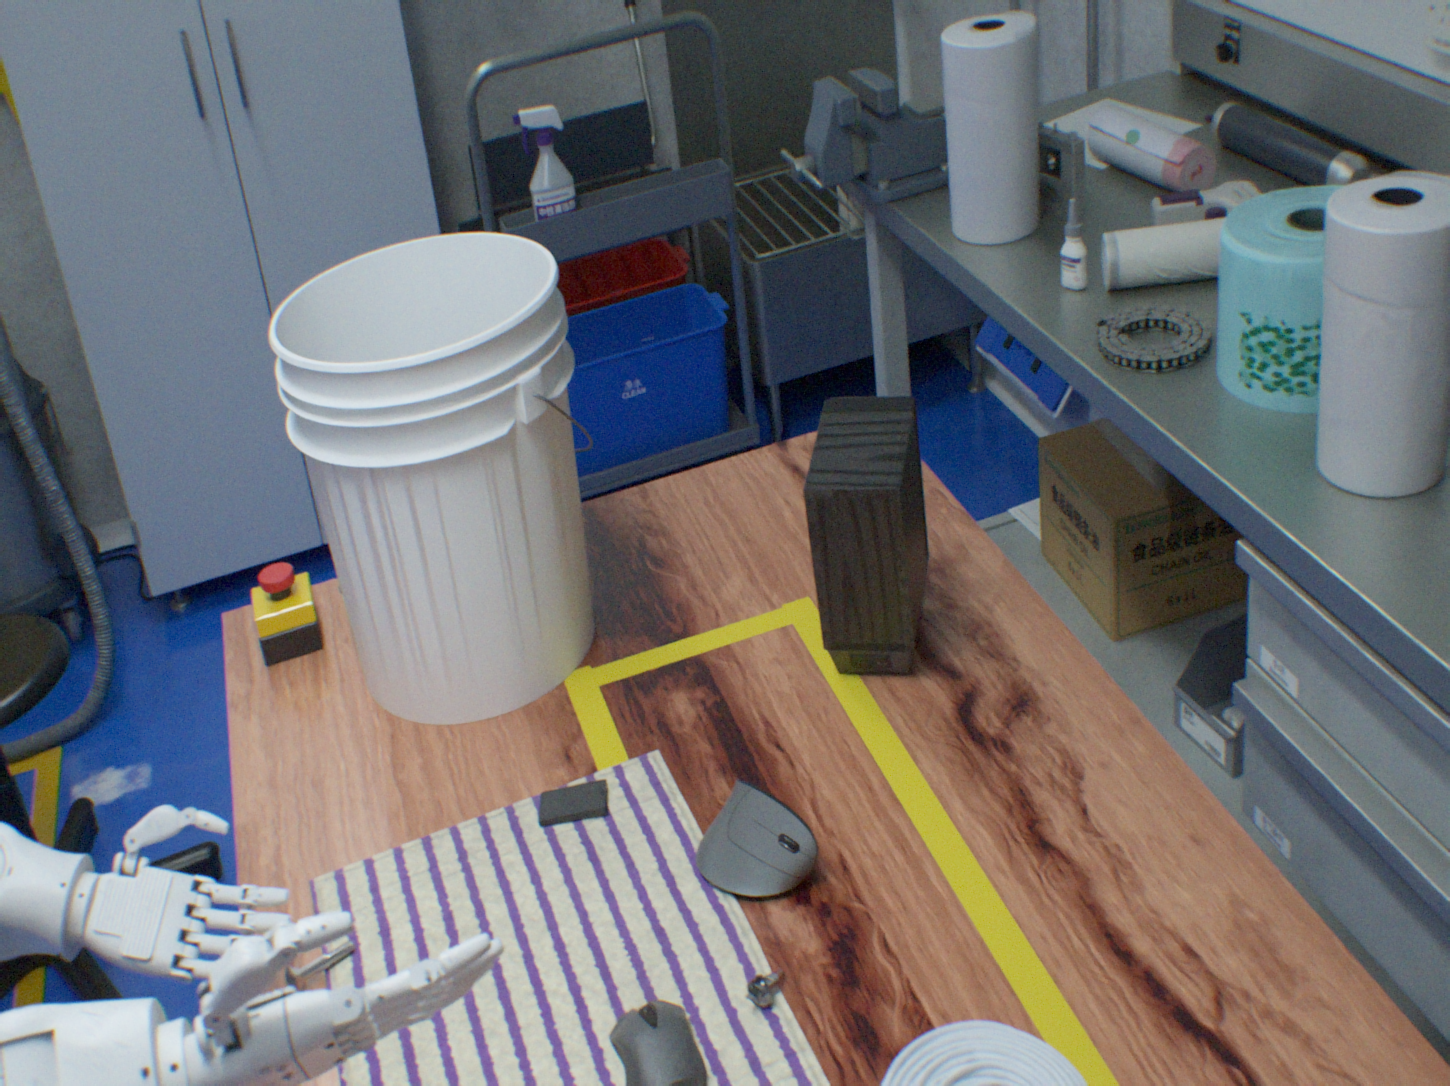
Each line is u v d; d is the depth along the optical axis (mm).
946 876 1452
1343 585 1642
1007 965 1357
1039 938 1377
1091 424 2966
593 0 3999
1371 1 2434
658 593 1896
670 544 1980
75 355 3919
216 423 3626
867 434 1633
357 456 1614
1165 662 2733
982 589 1807
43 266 3824
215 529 3713
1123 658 2758
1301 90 2581
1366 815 1690
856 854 1492
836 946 1403
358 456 1614
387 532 1647
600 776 1633
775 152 4266
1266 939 1340
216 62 3356
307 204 3516
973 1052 1210
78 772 3334
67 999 2796
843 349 3923
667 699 1726
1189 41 2858
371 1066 1365
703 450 3711
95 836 3153
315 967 1452
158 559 3697
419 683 1728
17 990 2830
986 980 1347
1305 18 2593
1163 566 2763
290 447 3699
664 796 1594
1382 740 1689
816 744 1629
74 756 3382
